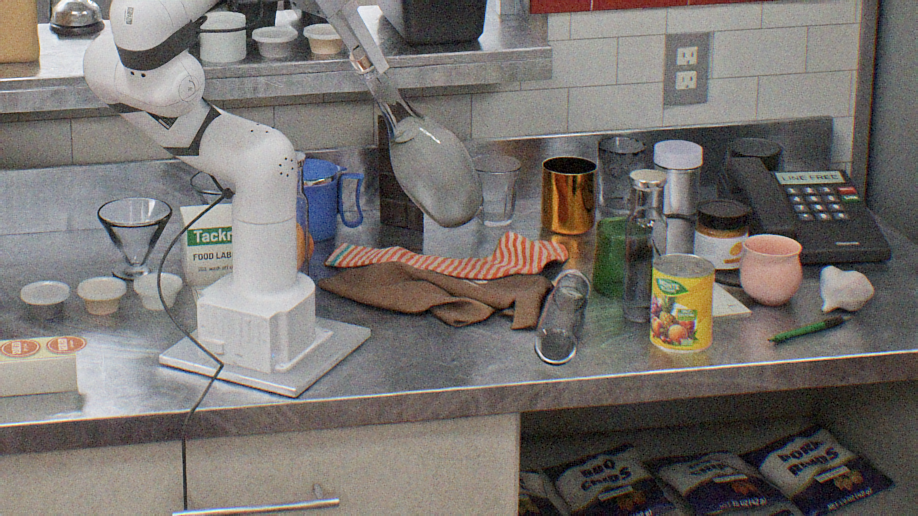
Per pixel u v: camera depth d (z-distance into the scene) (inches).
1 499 86.38
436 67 104.53
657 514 104.07
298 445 87.73
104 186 107.67
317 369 88.57
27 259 103.97
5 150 107.73
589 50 111.02
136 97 83.57
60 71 102.46
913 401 103.94
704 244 99.86
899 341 91.38
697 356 90.24
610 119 112.32
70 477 86.57
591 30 110.72
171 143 90.41
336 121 110.00
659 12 111.02
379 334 93.45
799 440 111.10
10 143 107.66
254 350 88.34
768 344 91.37
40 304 95.74
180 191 108.37
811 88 113.59
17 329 94.96
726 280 99.05
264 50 104.30
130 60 82.06
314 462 88.07
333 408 86.97
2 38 103.80
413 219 106.64
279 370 88.31
